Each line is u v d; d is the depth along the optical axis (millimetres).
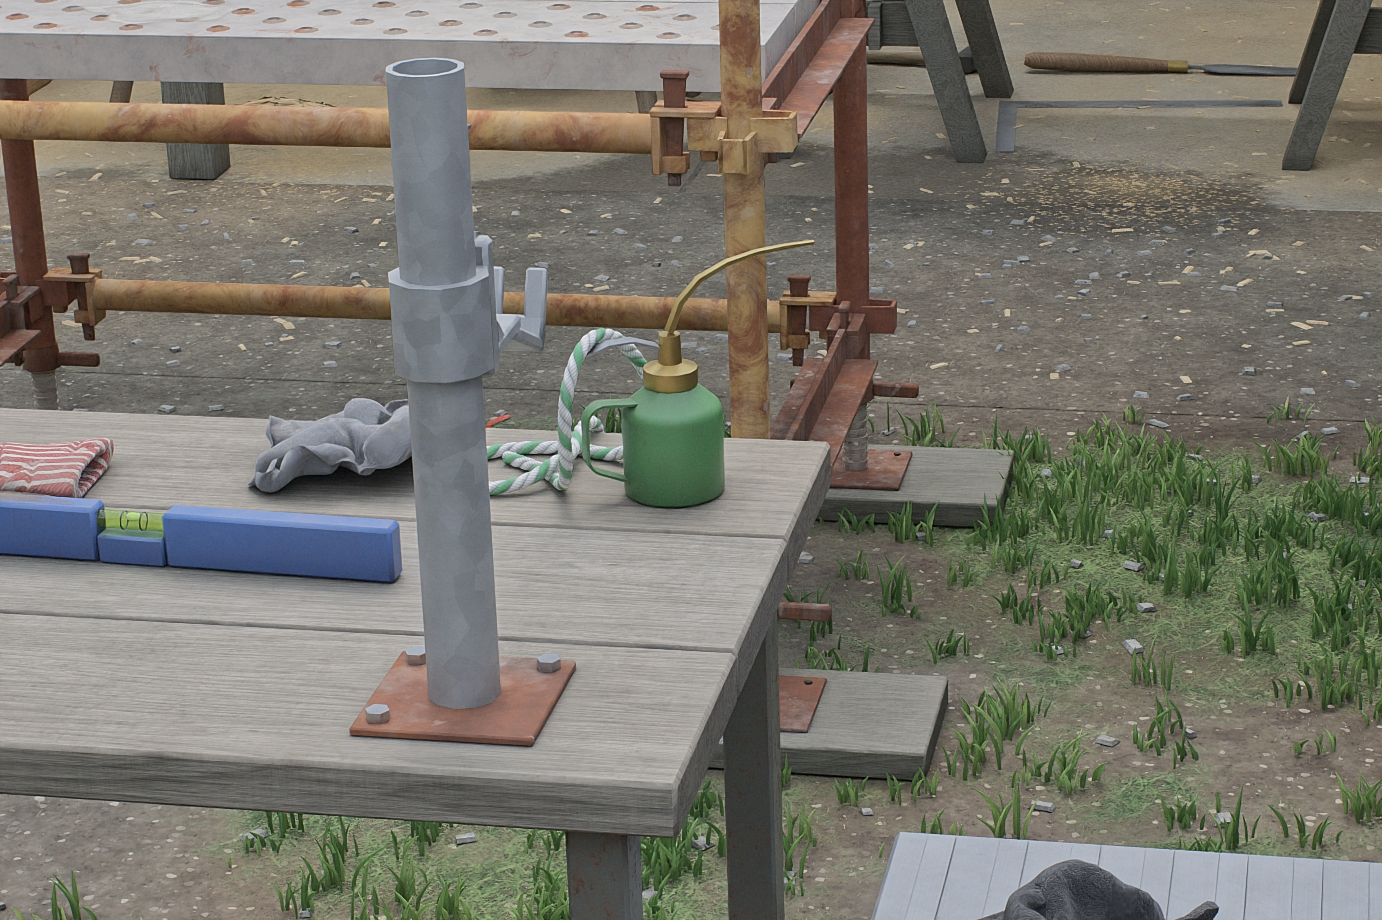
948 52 6279
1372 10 6155
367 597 2204
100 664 2113
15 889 3624
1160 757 3847
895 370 5198
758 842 2527
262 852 3690
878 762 3802
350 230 6036
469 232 1918
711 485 2347
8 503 2281
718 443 2344
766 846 2527
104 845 3719
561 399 2299
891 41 6367
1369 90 6789
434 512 1970
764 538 2282
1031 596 4316
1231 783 3777
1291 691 3977
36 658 2125
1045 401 5037
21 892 3617
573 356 2302
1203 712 3961
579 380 5201
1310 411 4956
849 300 4554
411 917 3491
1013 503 4637
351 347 5397
